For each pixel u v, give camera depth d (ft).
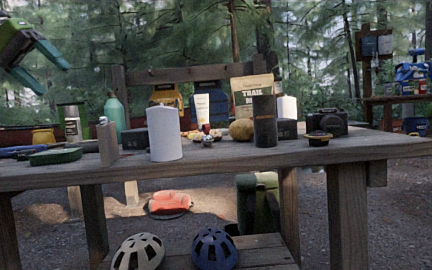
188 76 7.721
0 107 28.843
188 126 13.175
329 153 1.881
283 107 3.348
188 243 3.970
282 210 3.857
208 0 22.857
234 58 22.237
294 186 3.755
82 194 3.708
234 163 1.875
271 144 2.093
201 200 7.799
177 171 1.873
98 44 29.513
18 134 12.007
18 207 8.438
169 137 1.894
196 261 3.269
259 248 3.695
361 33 12.224
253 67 7.545
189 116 12.977
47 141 7.524
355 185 2.002
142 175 1.871
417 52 13.134
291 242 3.833
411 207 6.196
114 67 7.370
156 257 3.316
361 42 12.262
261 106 2.070
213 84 7.973
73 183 1.867
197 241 3.422
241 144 2.376
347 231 2.035
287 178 3.742
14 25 1.615
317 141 1.961
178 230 6.043
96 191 3.741
